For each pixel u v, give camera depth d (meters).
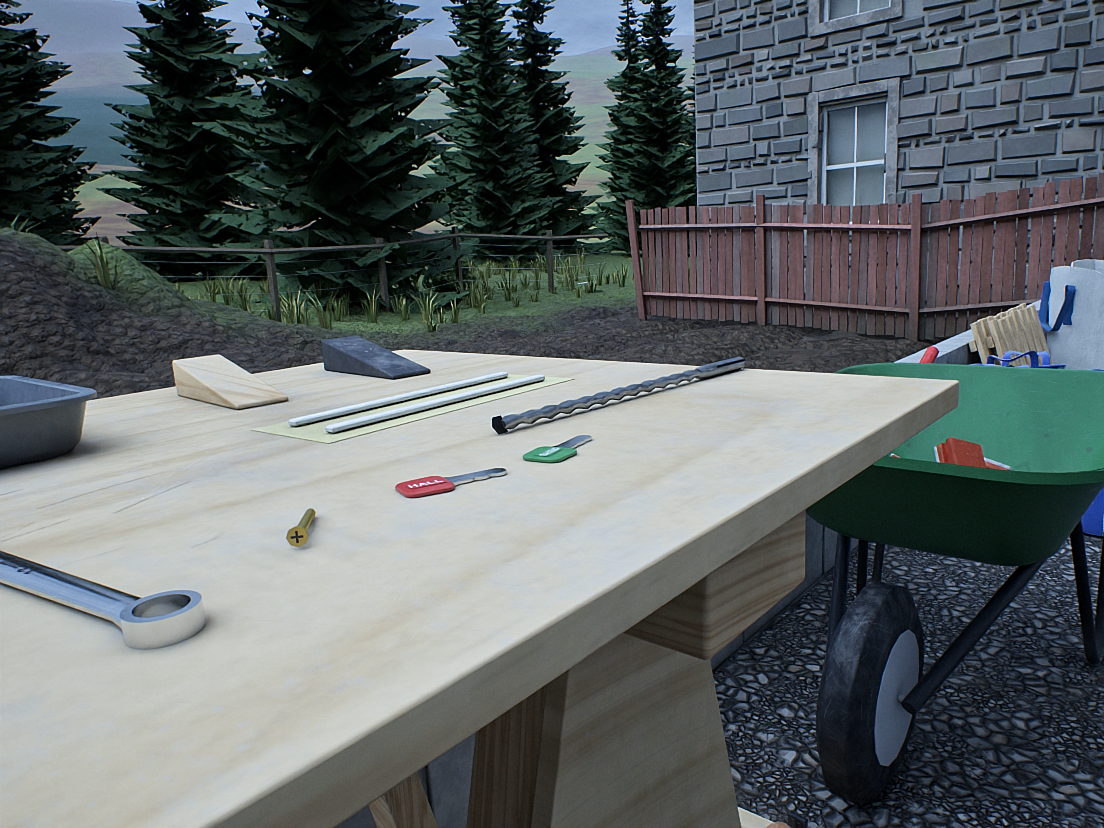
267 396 0.584
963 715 1.455
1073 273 3.641
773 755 1.377
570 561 0.254
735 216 9.873
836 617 1.358
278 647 0.208
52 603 0.245
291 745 0.165
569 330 10.408
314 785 0.160
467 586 0.240
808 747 1.389
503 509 0.310
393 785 0.176
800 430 0.410
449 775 1.078
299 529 0.277
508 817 0.370
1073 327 3.672
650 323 10.011
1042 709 1.459
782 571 0.354
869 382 0.533
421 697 0.181
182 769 0.159
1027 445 1.658
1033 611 1.832
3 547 0.299
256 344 6.834
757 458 0.362
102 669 0.202
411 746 0.179
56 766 0.162
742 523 0.296
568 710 0.350
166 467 0.409
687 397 0.517
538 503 0.315
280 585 0.248
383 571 0.255
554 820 0.350
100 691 0.191
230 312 8.127
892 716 1.202
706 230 10.154
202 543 0.291
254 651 0.206
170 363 6.195
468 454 0.400
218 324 6.815
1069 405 1.636
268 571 0.260
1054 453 1.624
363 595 0.237
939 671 1.213
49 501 0.358
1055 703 1.474
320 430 0.476
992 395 1.732
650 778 0.410
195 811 0.146
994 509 1.109
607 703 0.373
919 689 1.199
